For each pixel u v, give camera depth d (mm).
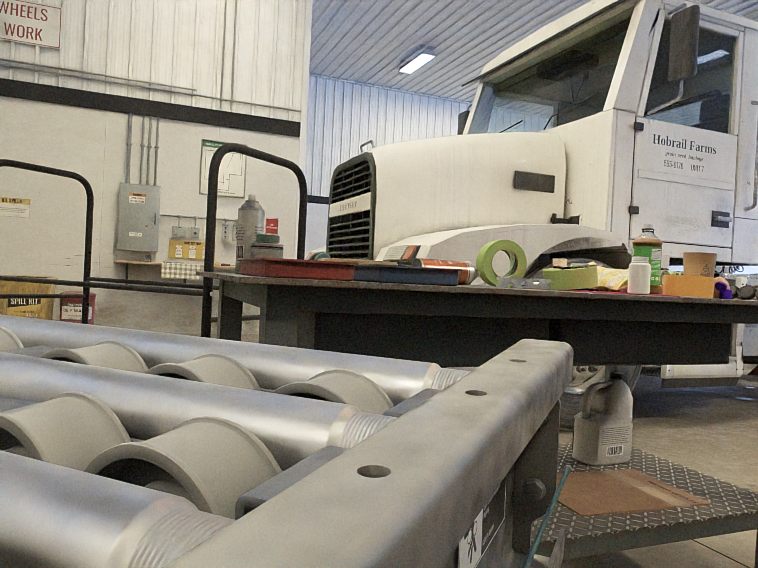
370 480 209
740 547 2097
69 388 457
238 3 7182
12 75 6340
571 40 4658
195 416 403
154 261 6934
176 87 6930
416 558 190
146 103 6833
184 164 7026
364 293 1179
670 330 1637
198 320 7136
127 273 6677
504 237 3325
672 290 1481
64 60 6533
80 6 6573
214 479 308
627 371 2234
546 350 485
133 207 6720
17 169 6398
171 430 373
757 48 4301
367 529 174
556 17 10739
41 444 347
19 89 6365
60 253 6573
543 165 4095
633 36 3885
